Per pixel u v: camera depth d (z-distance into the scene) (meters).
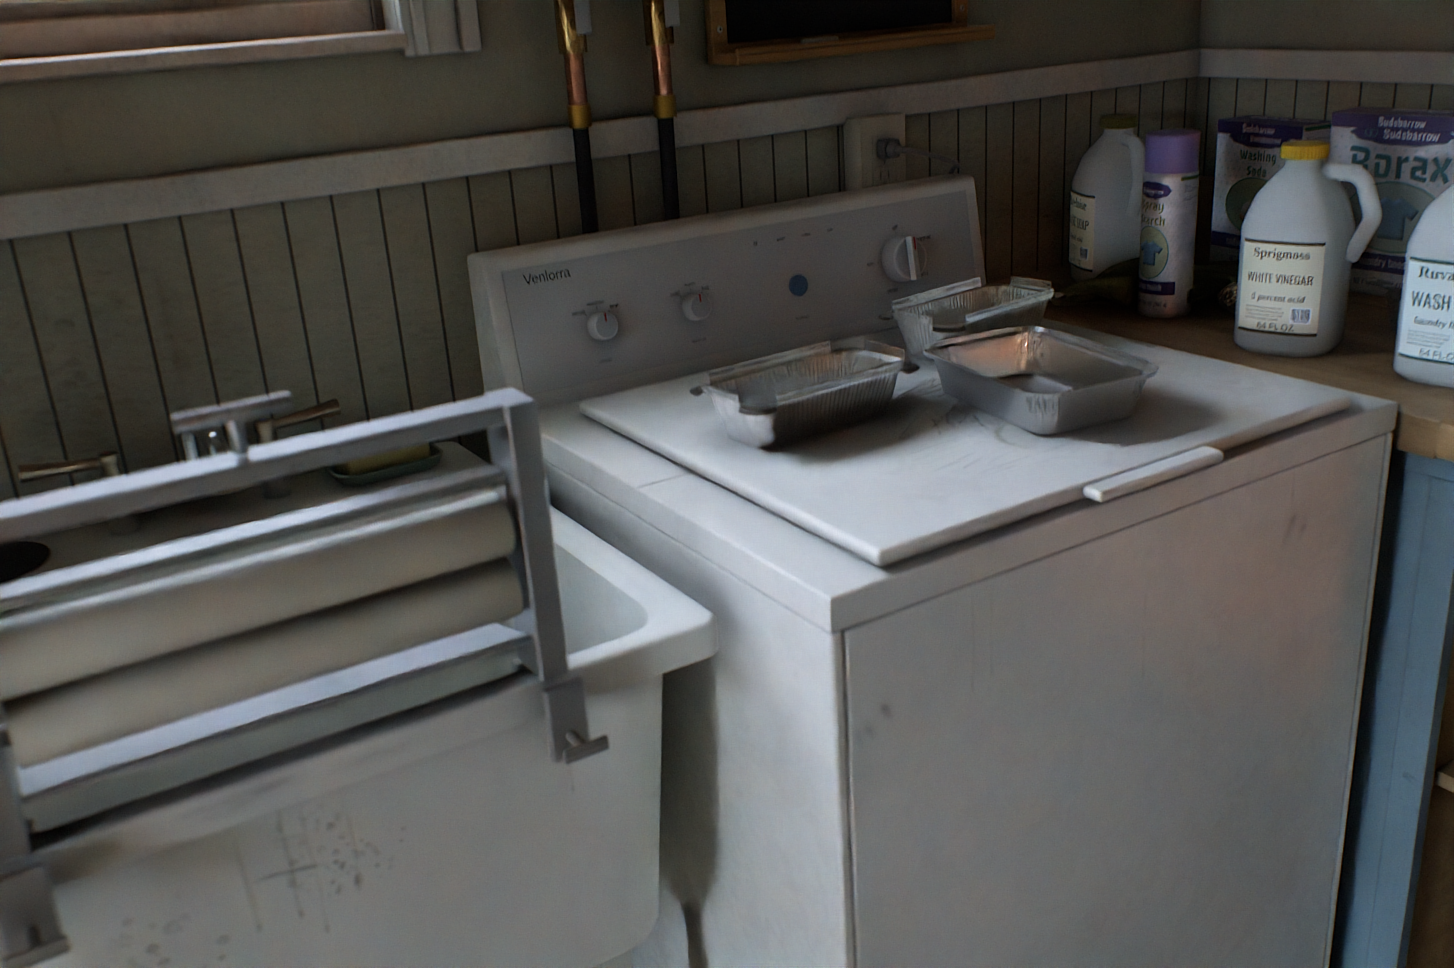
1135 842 1.259
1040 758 1.148
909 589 1.009
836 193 1.651
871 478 1.144
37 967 0.887
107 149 1.292
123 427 1.363
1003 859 1.159
